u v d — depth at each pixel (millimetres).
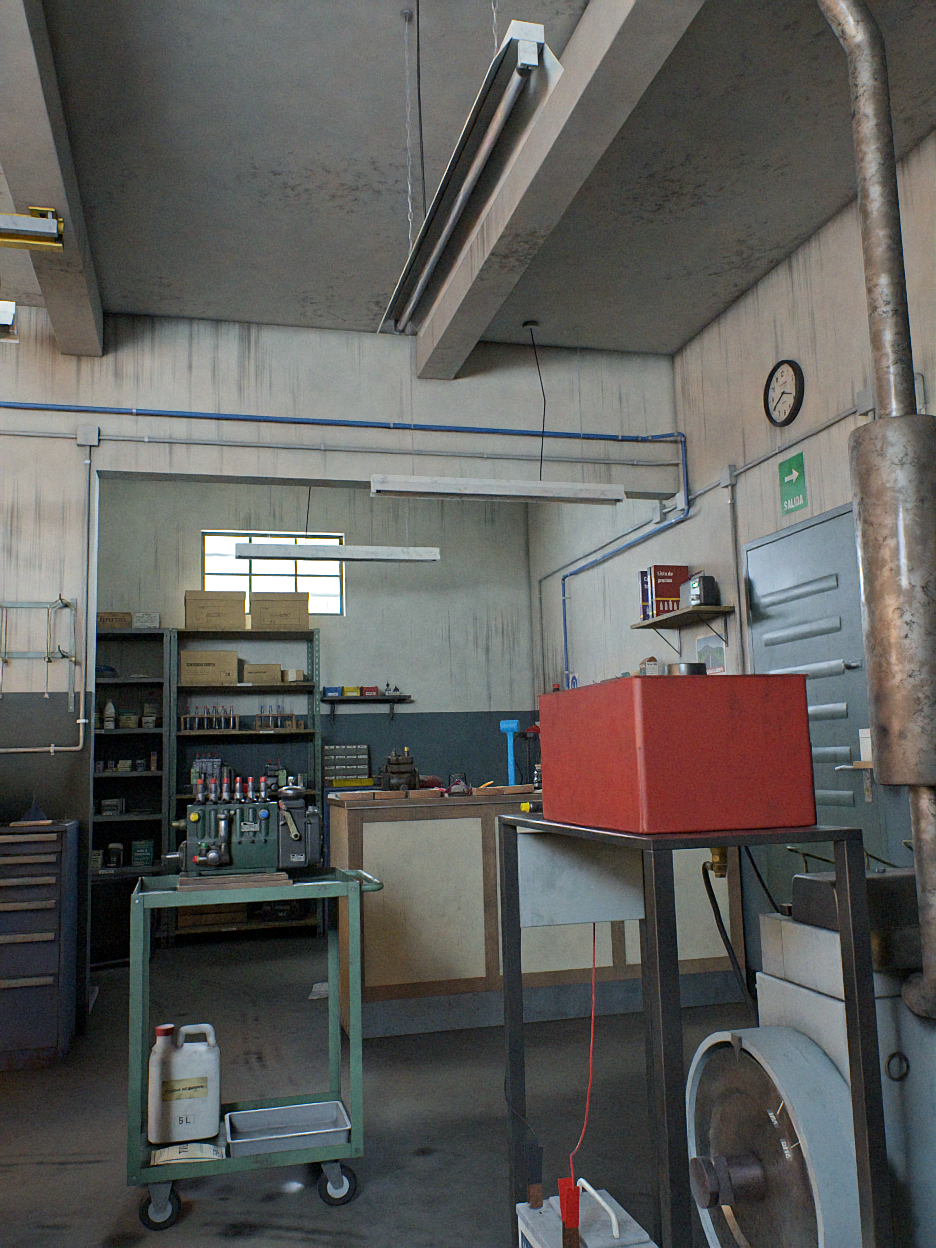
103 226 4086
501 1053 3974
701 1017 4426
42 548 4645
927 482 1553
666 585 5301
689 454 5382
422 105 3390
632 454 5449
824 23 3061
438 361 4986
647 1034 2085
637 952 4595
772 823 1516
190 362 4924
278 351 5040
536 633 7764
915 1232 1563
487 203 2345
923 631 1526
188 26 2997
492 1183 2762
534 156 3408
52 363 4762
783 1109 1569
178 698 7161
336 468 5035
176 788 7073
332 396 5078
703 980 4651
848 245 4082
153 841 6781
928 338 3633
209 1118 2788
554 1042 4106
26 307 4766
